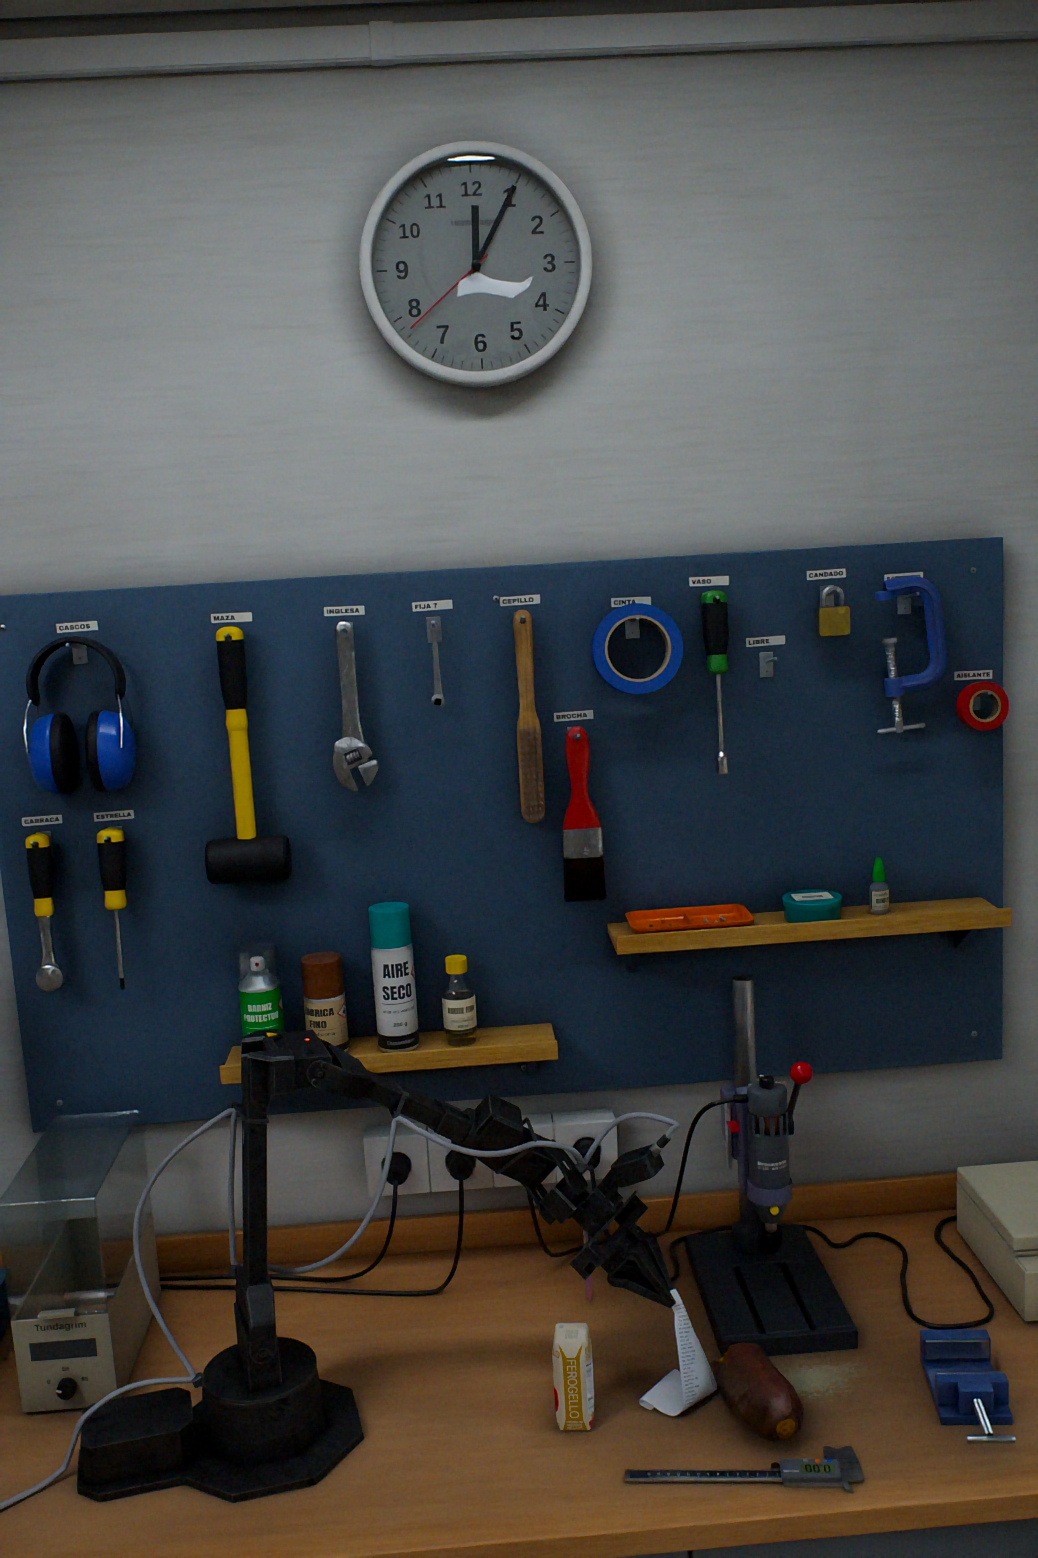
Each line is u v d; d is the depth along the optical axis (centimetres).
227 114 171.1
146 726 179.9
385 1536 140.2
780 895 188.6
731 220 176.6
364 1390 164.6
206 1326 180.1
